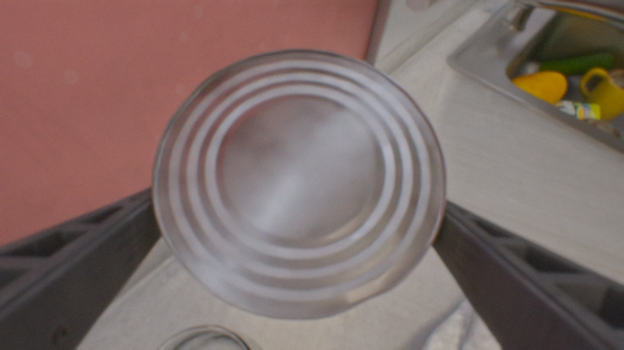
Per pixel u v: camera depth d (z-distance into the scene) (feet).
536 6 2.166
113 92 0.778
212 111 0.306
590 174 1.673
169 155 0.289
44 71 0.644
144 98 0.852
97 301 0.208
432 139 0.301
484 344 1.059
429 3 1.092
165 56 0.826
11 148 0.680
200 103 0.309
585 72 2.654
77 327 0.190
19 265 0.174
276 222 0.268
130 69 0.776
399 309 1.245
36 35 0.600
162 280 1.248
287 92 0.318
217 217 0.269
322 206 0.273
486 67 2.102
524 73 2.927
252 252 0.259
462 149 1.711
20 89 0.631
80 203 0.892
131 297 1.208
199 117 0.306
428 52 2.160
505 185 1.600
